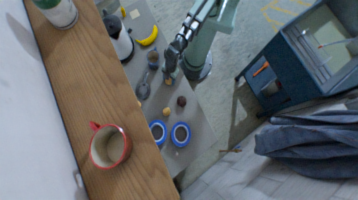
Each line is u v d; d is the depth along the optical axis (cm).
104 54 50.3
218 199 101.9
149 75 105.1
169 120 99.0
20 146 28.4
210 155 182.9
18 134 29.0
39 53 48.9
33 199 26.4
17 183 25.0
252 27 230.8
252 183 91.3
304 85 125.3
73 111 45.3
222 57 214.9
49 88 45.8
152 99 101.3
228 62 213.8
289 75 133.8
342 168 53.9
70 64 48.6
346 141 49.7
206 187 134.4
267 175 88.1
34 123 34.1
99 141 38.5
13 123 29.0
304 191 61.2
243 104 201.1
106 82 48.1
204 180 154.2
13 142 27.4
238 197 88.4
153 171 43.2
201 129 99.2
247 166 115.9
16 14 45.9
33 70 42.1
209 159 181.8
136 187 42.0
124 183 42.0
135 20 114.2
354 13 146.1
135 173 42.8
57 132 40.5
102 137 39.3
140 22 114.2
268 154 88.6
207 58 207.0
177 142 91.8
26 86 36.7
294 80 131.5
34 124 34.0
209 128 99.8
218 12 119.3
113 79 48.5
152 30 113.4
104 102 46.6
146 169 43.2
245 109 199.7
